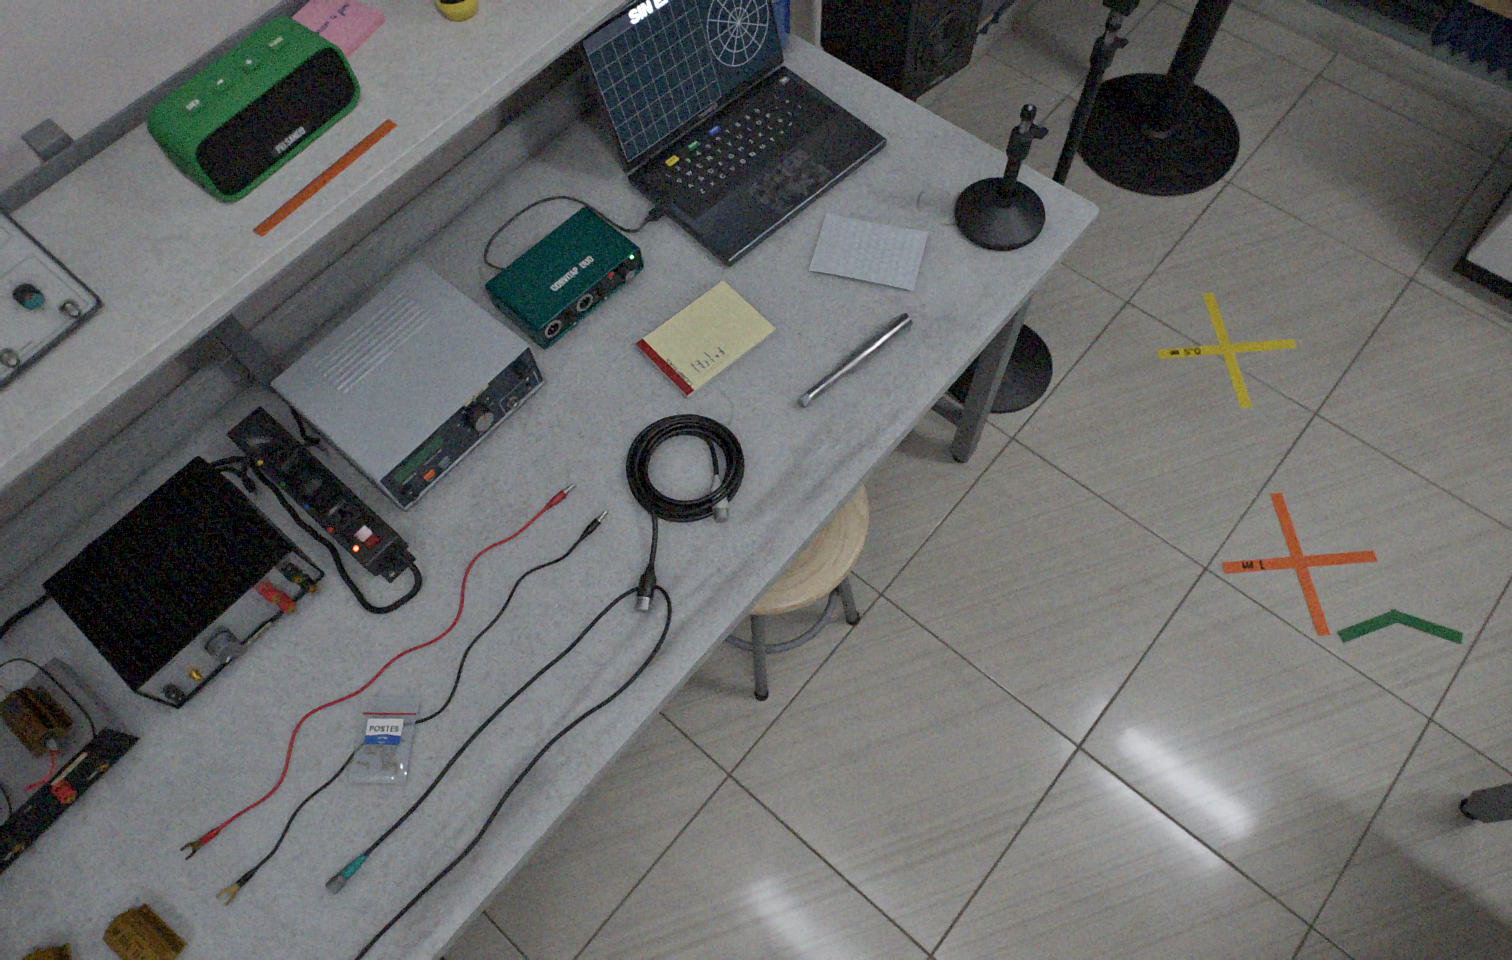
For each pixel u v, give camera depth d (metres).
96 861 1.003
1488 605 1.866
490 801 1.013
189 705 1.070
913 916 1.671
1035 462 2.036
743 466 1.165
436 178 1.338
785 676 1.861
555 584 1.115
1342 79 2.469
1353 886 1.664
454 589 1.117
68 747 1.020
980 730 1.802
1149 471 2.016
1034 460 2.038
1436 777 1.735
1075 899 1.672
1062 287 2.226
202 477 1.081
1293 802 1.726
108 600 1.033
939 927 1.662
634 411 1.210
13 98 0.881
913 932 1.661
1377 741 1.765
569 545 1.135
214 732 1.056
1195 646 1.854
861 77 1.444
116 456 1.154
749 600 1.097
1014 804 1.743
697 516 1.138
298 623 1.107
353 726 1.053
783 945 1.660
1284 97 2.450
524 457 1.188
